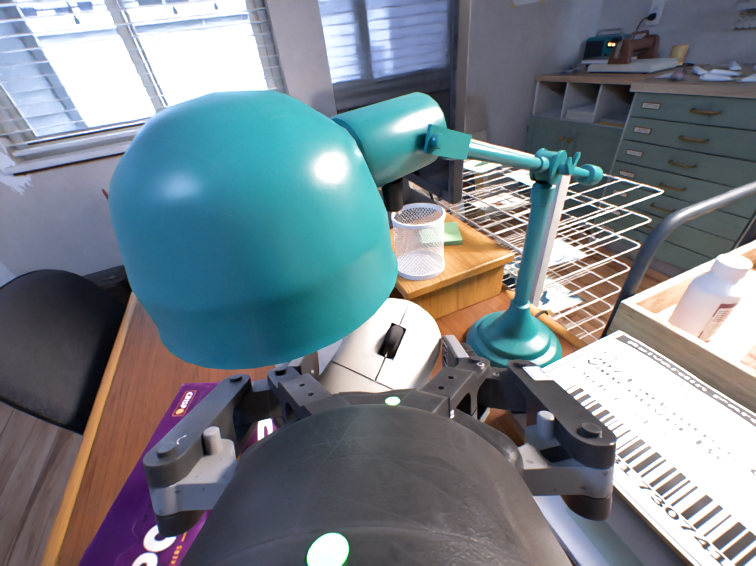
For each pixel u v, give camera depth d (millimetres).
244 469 63
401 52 483
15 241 1526
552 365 400
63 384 584
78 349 674
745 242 552
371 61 580
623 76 1678
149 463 92
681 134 1421
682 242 1549
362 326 185
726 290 394
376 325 184
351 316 130
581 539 301
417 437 58
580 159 1998
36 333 611
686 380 360
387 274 147
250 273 104
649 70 1638
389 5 472
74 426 568
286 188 102
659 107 1460
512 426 413
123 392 532
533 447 100
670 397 343
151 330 653
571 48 2122
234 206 98
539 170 323
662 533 263
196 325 114
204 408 120
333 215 113
